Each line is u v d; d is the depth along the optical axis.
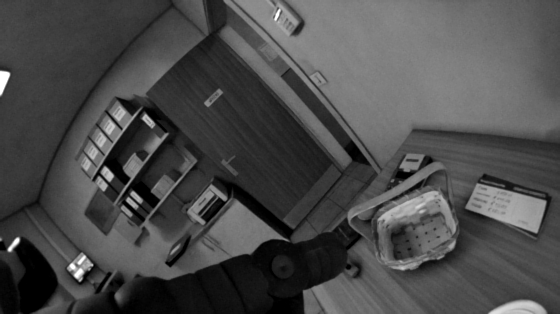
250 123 1.928
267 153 2.010
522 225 0.221
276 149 2.033
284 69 2.180
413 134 0.725
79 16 0.795
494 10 0.193
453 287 0.280
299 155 2.114
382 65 0.621
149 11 1.501
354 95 0.918
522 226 0.219
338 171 2.277
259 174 2.008
